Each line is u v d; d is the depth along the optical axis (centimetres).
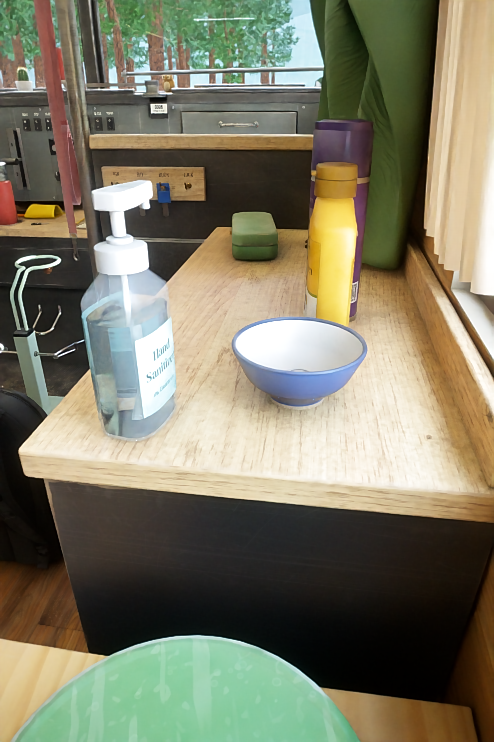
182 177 94.4
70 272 187.1
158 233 101.4
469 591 34.7
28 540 113.7
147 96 173.1
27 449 34.2
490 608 32.9
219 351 47.2
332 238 40.3
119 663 28.3
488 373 34.9
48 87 91.3
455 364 39.5
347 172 39.5
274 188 94.2
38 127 192.1
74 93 90.8
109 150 95.2
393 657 39.2
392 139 61.5
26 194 206.4
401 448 34.1
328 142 45.0
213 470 32.4
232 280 65.4
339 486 31.5
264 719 25.6
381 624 37.5
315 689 27.0
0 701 34.3
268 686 27.1
